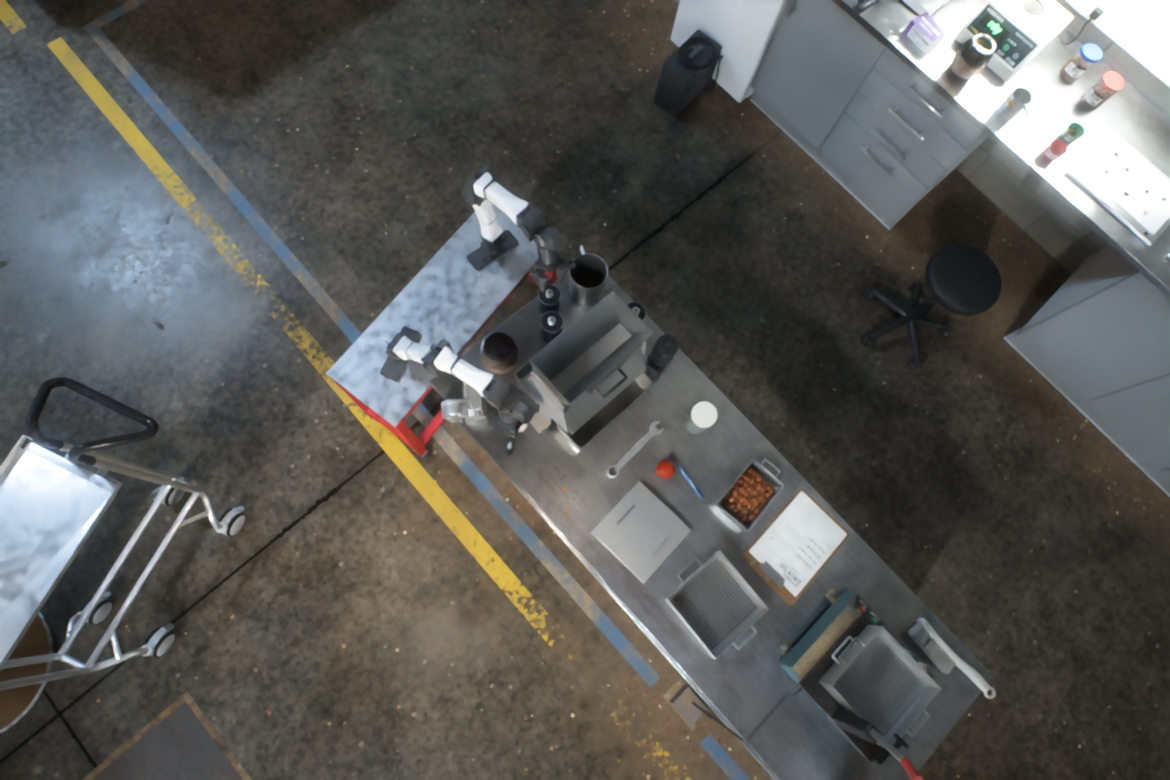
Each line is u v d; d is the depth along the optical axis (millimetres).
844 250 3432
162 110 3331
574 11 3718
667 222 3389
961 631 2939
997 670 2905
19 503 1920
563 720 2708
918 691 1926
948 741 2805
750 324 3270
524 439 2247
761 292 3323
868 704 1905
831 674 1927
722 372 3187
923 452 3160
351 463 2924
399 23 3598
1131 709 2904
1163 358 2696
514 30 3647
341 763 2597
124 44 3422
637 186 3434
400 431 2397
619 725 2720
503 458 2224
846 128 3186
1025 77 2683
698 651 2104
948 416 3222
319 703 2650
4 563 1872
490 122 3469
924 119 2831
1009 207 3535
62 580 2694
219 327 3045
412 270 3201
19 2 3443
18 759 2506
